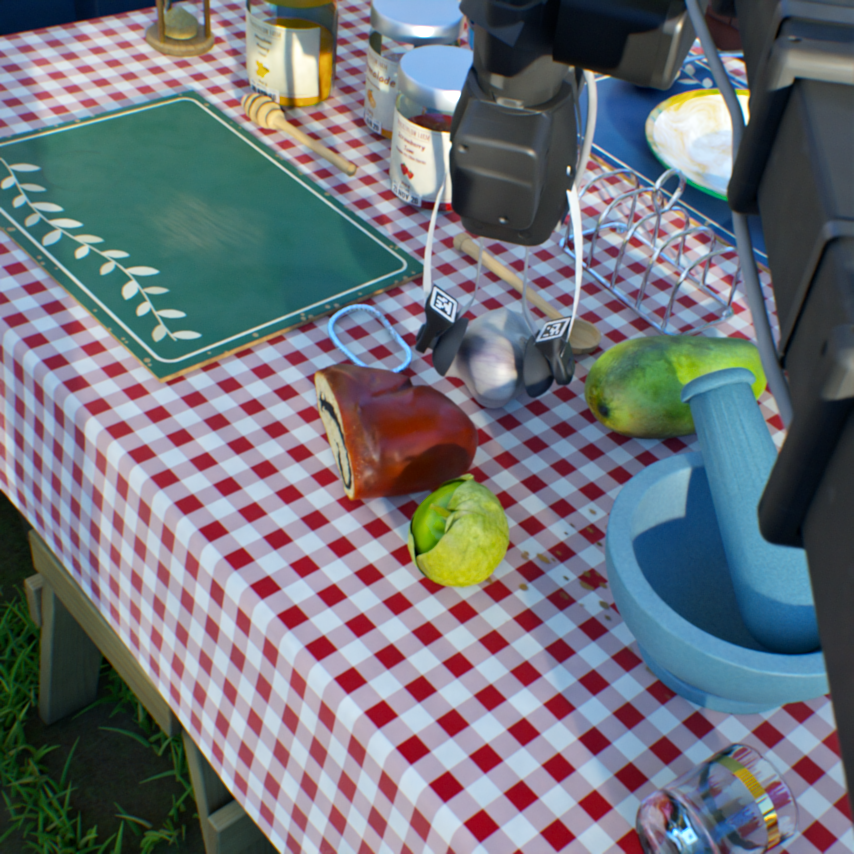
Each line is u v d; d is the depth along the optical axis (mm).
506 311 785
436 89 883
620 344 779
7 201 889
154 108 1009
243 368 795
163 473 718
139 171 939
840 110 323
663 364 754
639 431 755
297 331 829
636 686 646
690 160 1052
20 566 1587
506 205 598
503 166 579
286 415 767
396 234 929
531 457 766
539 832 578
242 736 704
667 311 859
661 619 585
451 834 578
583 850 575
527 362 746
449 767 598
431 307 731
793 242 309
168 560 714
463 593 678
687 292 919
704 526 685
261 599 659
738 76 1196
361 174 985
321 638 644
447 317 737
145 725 1432
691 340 784
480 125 575
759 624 622
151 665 778
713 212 998
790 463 252
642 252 952
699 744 625
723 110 1107
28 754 1396
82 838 1332
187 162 957
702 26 432
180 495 707
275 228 907
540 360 748
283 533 695
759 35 400
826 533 243
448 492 667
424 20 961
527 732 617
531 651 655
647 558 662
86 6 1817
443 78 896
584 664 653
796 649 623
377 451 692
